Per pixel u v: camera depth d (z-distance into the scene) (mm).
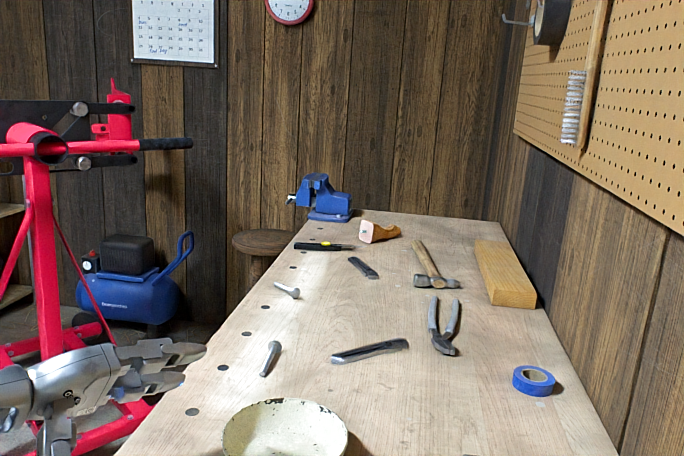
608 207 852
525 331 1066
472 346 991
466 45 2443
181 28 2571
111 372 524
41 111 1622
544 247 1245
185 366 2538
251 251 2363
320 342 968
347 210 1780
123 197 2851
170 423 725
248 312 1068
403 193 2649
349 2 2461
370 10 2455
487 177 2331
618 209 810
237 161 2723
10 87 2783
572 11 1102
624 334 744
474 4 2396
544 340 1033
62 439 485
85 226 2923
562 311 1052
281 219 2769
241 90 2630
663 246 657
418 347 974
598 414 809
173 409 755
